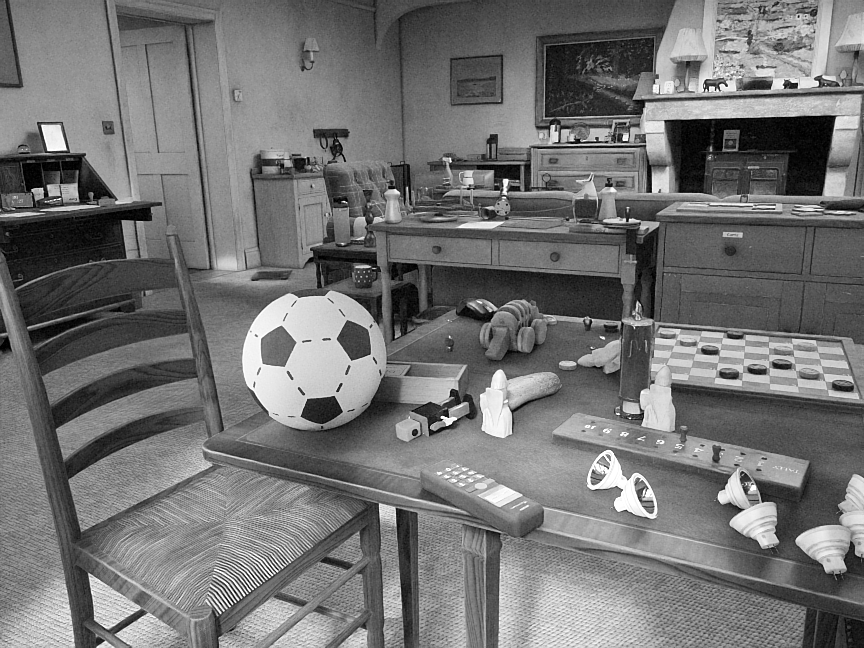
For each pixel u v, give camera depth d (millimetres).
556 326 1512
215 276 5922
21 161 4118
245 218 6163
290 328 920
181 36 5743
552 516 775
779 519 758
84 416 3009
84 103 4697
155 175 6218
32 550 2035
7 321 1191
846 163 5758
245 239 6188
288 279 5749
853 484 758
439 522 2130
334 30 7034
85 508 2260
